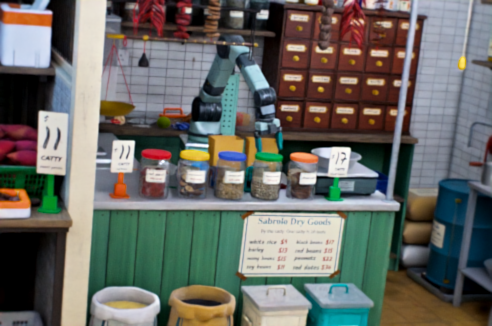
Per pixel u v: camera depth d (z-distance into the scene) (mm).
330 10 3504
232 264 3693
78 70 2991
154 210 3539
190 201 3580
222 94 4262
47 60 3408
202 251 3640
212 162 3982
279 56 5212
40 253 3724
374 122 5488
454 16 5816
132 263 3561
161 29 3309
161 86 5335
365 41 5349
